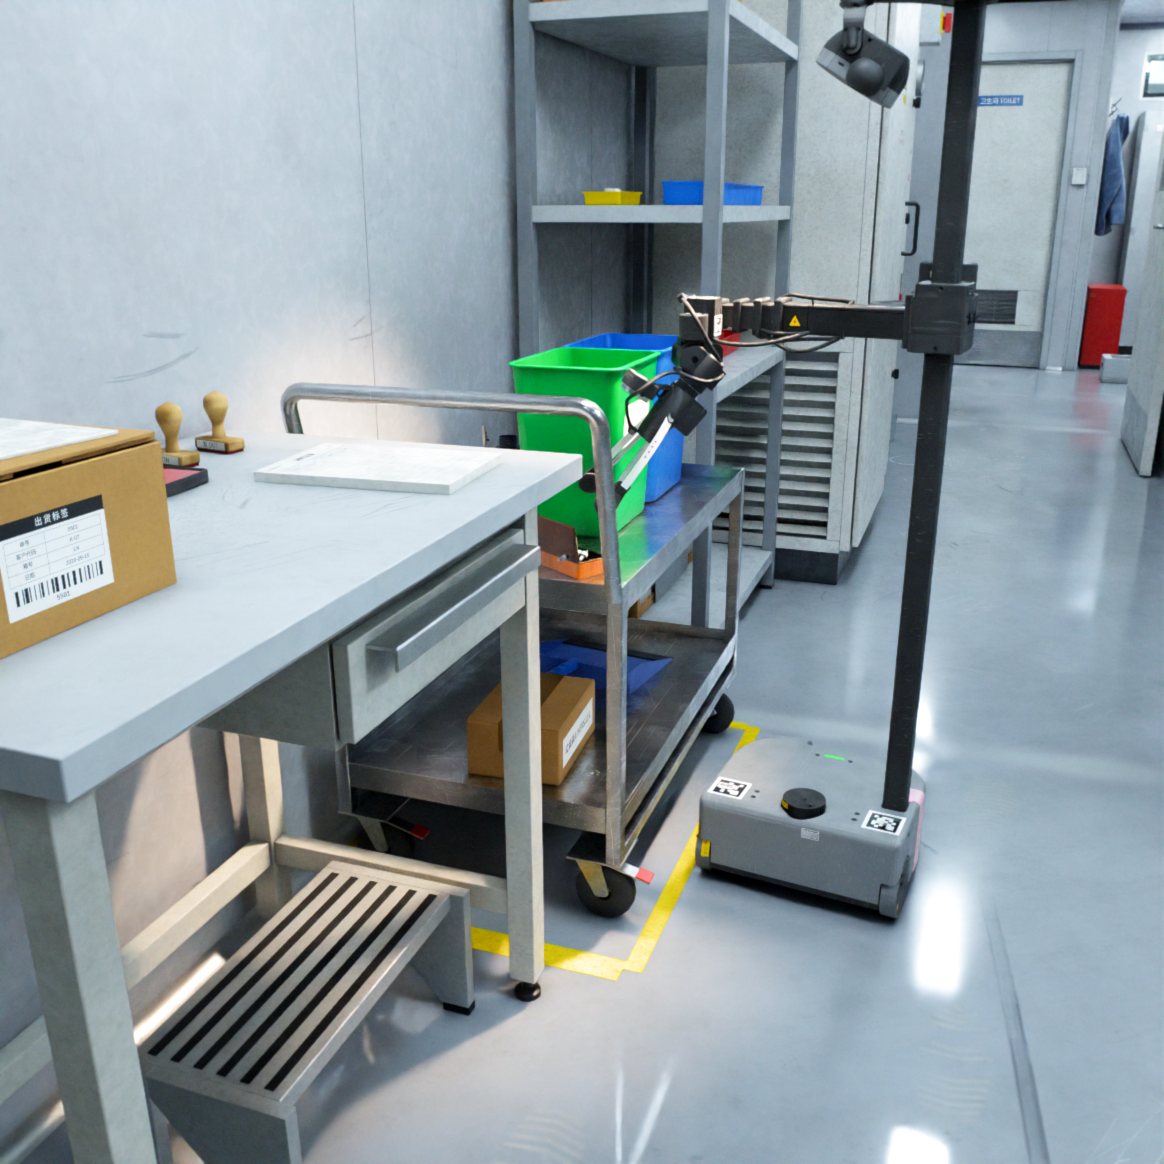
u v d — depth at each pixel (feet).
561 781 6.074
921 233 18.755
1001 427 19.362
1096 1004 5.337
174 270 4.871
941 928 5.920
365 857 5.504
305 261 5.785
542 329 8.903
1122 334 28.536
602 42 8.600
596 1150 4.522
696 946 5.787
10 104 3.966
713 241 7.633
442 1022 5.244
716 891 6.254
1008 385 23.927
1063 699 8.671
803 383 10.810
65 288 4.307
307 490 4.092
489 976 5.562
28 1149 4.500
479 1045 5.099
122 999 2.580
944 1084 4.855
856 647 9.708
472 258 7.598
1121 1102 4.740
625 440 6.016
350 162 6.073
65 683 2.436
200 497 3.998
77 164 4.291
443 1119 4.678
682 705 7.024
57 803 2.327
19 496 2.561
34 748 2.142
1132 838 6.751
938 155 18.307
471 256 7.580
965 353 26.934
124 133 4.501
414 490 4.053
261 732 3.585
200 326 5.074
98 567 2.811
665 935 5.876
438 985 5.294
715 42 7.243
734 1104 4.756
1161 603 10.767
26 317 4.146
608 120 9.806
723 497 7.112
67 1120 2.616
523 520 4.602
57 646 2.642
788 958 5.691
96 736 2.193
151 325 4.776
